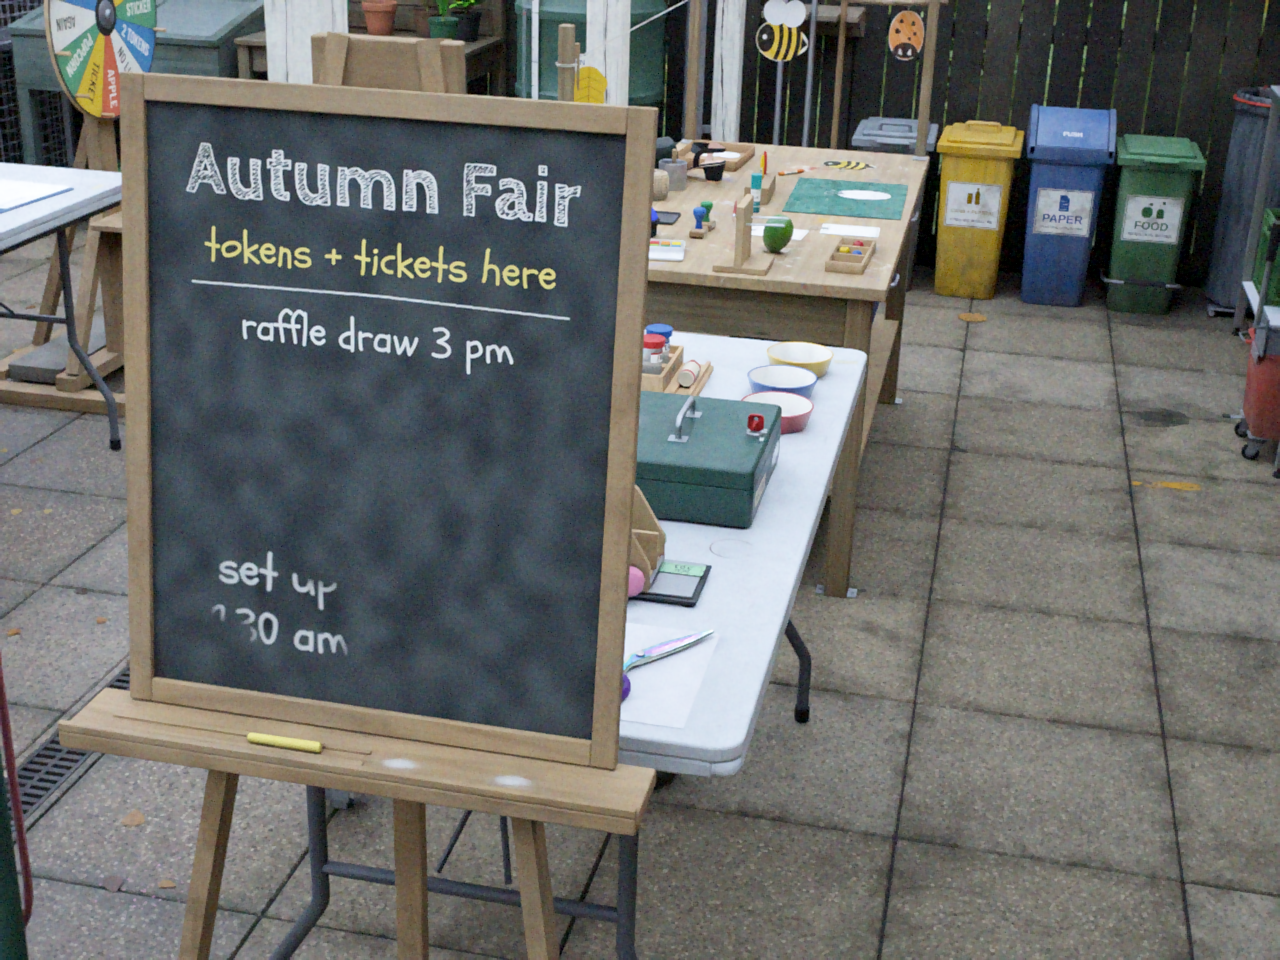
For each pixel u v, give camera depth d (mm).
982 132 6193
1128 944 2718
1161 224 6019
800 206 4244
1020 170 6497
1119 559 4124
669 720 1897
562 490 1633
